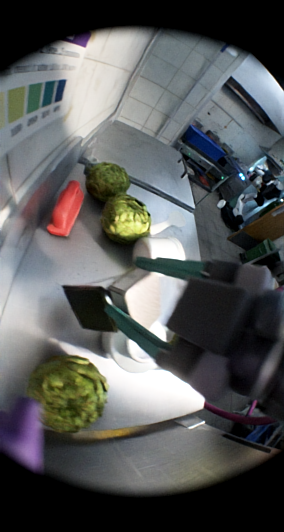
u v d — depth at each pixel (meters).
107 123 0.612
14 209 0.206
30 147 0.178
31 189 0.233
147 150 0.686
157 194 0.586
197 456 0.139
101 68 0.211
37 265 0.283
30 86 0.092
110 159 0.510
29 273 0.269
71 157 0.360
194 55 0.530
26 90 0.091
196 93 0.804
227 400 1.282
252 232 2.321
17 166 0.170
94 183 0.358
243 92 1.633
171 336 0.360
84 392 0.160
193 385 0.064
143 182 0.542
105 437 0.195
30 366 0.204
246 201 2.657
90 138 0.457
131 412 0.241
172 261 0.145
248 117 2.162
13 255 0.227
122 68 0.329
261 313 0.055
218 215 2.846
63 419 0.129
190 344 0.080
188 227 0.575
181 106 0.928
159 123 1.094
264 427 0.835
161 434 0.218
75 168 0.436
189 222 0.593
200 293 0.072
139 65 0.438
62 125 0.240
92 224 0.384
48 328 0.249
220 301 0.063
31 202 0.236
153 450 0.165
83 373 0.184
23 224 0.235
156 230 0.472
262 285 0.070
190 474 0.100
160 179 0.602
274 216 1.899
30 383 0.153
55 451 0.125
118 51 0.207
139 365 0.213
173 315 0.075
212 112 2.295
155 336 0.115
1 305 0.210
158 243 0.329
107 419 0.216
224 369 0.059
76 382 0.164
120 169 0.382
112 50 0.181
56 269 0.300
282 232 2.192
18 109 0.102
